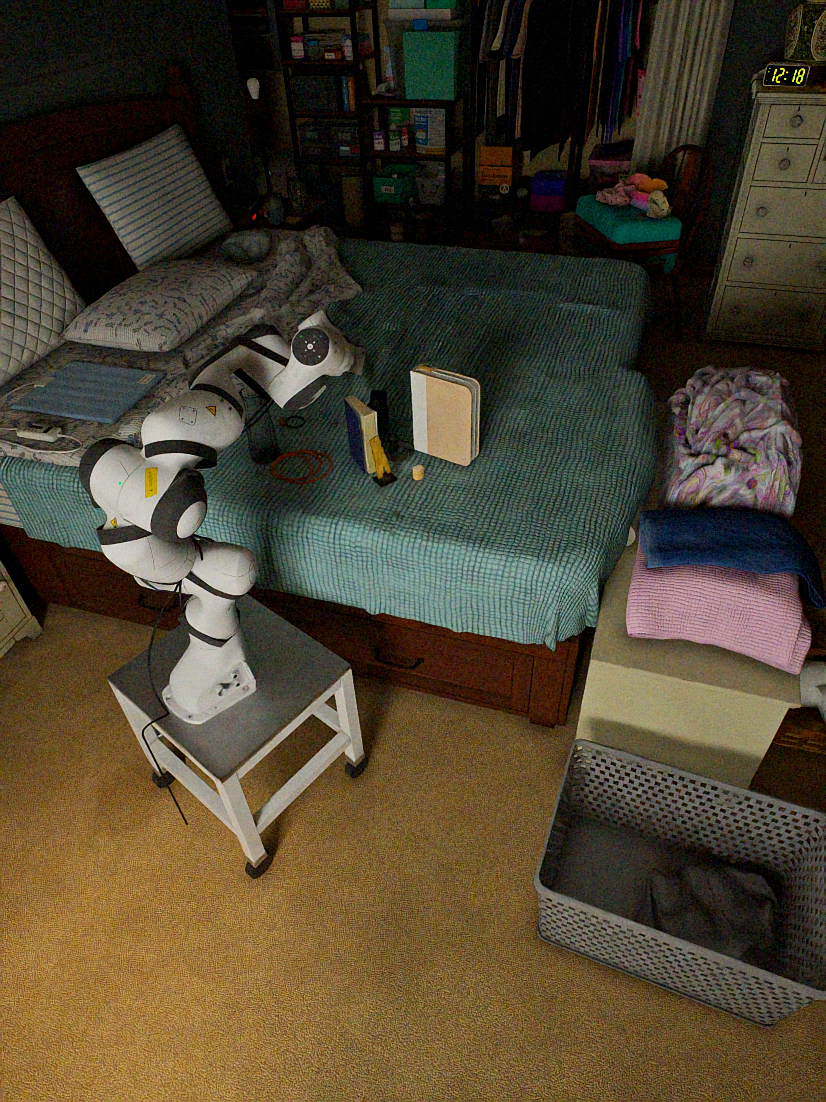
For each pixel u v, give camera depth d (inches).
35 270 93.59
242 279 106.79
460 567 67.78
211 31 132.44
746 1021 60.43
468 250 123.80
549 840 61.65
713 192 163.72
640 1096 56.94
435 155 179.00
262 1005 62.61
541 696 78.07
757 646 63.70
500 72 167.40
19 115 97.67
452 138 185.18
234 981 64.09
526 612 68.77
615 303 105.56
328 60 179.24
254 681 65.43
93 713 86.16
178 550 50.45
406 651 80.66
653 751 72.18
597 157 173.31
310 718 84.50
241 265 119.14
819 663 81.23
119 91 113.87
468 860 71.38
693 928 63.51
